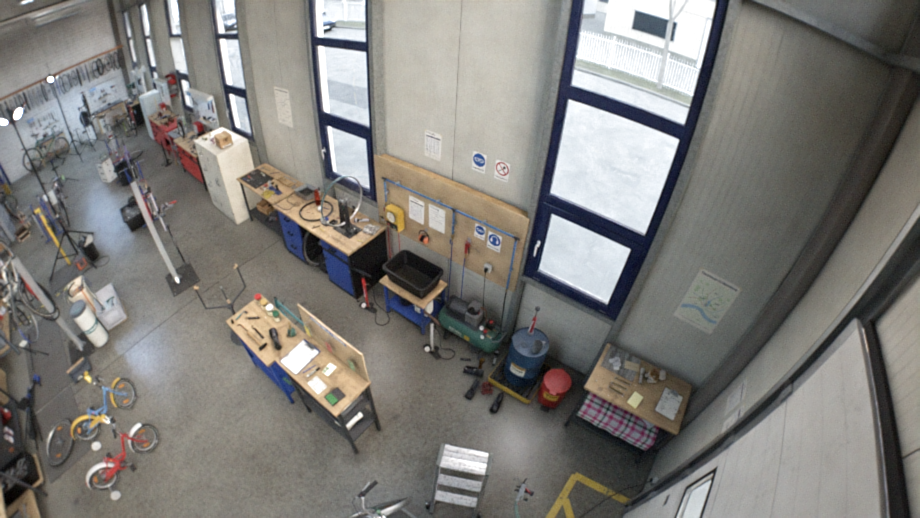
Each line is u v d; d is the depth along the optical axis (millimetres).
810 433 1117
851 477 731
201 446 3266
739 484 1480
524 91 3001
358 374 3112
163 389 3675
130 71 9951
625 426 3340
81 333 3973
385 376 4241
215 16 4879
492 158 3558
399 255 4634
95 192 6850
